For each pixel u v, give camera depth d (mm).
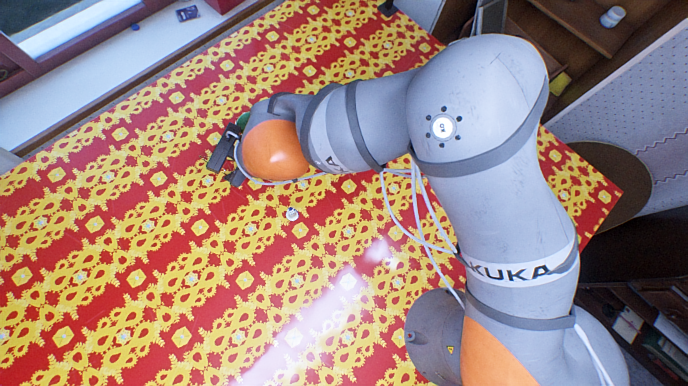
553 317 359
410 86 318
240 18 1331
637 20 1241
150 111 944
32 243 795
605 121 1392
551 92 1529
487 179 287
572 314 362
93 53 1198
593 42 1217
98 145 895
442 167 294
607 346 414
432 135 288
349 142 417
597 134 1457
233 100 981
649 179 1404
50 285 768
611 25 1235
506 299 372
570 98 1235
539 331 363
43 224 813
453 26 1527
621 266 1387
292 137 560
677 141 1243
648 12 1202
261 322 780
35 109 1103
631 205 1505
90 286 774
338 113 418
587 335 416
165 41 1244
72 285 772
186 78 992
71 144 889
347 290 823
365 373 763
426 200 389
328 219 881
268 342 767
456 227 373
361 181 927
